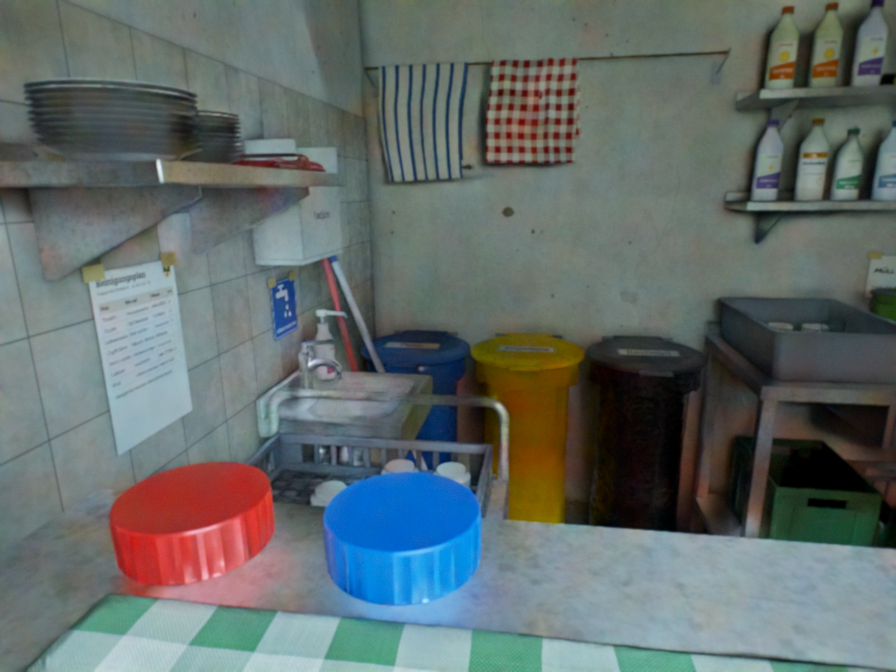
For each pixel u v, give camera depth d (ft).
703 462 7.510
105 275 3.024
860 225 6.725
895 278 6.798
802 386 5.354
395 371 6.661
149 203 2.489
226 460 4.272
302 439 4.393
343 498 0.796
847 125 6.493
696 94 6.651
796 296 7.027
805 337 5.323
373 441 4.303
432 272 7.657
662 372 6.068
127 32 3.141
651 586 0.724
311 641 0.631
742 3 6.358
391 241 7.639
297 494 4.111
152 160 2.035
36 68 2.592
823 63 5.916
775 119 6.434
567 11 6.644
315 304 5.850
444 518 0.745
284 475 4.469
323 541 0.824
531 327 7.635
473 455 4.208
